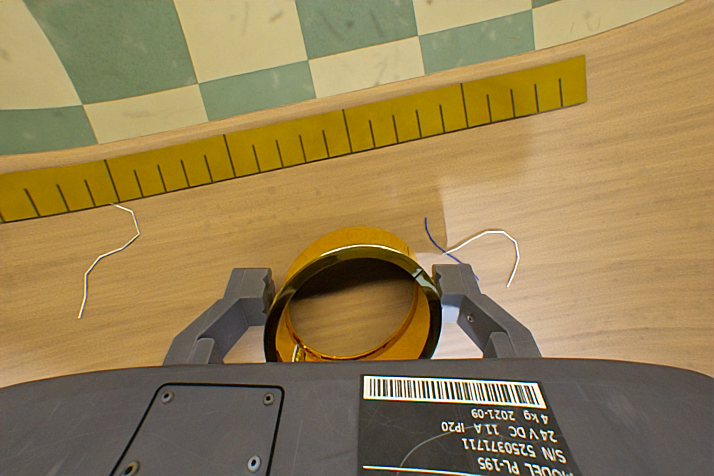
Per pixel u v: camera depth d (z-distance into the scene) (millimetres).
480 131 156
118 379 103
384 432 91
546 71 151
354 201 160
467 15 987
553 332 173
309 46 992
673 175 161
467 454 87
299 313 168
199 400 97
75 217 159
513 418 93
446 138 156
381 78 1010
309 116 152
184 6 970
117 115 1013
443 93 152
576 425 93
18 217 157
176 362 114
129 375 104
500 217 163
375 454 87
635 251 167
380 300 168
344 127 153
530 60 152
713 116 157
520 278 168
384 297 168
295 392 99
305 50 994
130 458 89
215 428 92
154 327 168
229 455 88
